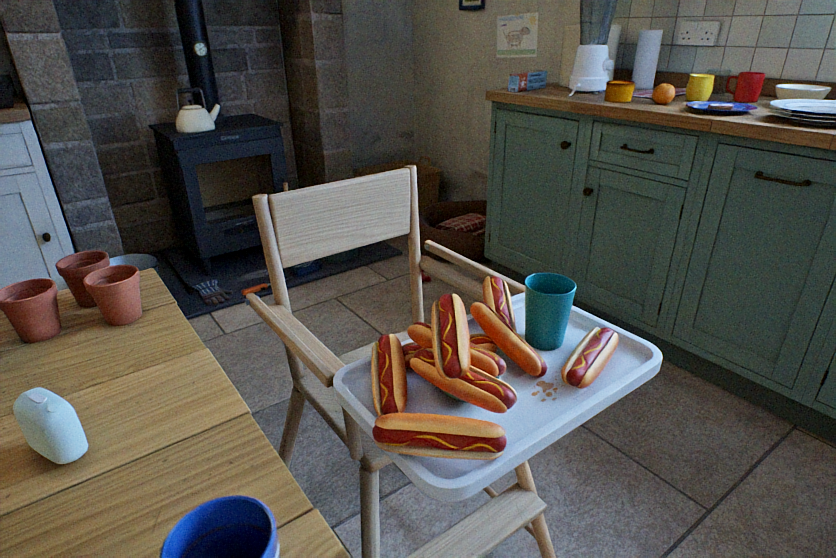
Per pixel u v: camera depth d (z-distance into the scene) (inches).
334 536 19.39
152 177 112.07
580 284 84.98
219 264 111.04
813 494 56.40
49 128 86.08
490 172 94.77
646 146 69.68
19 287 32.15
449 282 41.71
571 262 85.24
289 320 35.99
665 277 72.39
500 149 91.16
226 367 79.09
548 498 56.52
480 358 25.96
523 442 23.64
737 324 66.39
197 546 16.56
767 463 60.39
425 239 110.45
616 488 57.57
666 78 87.20
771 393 67.38
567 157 80.17
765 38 74.93
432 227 122.48
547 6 102.79
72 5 94.10
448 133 137.42
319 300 97.58
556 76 105.54
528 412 26.25
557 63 104.49
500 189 93.89
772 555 50.13
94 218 94.61
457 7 122.37
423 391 27.88
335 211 38.44
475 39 120.51
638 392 72.19
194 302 96.05
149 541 19.34
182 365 29.27
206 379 28.08
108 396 26.93
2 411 26.04
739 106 65.54
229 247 104.79
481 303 30.70
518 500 41.72
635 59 85.59
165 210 115.92
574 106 75.30
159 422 25.10
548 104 78.88
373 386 26.86
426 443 22.44
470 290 39.80
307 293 100.18
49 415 21.32
